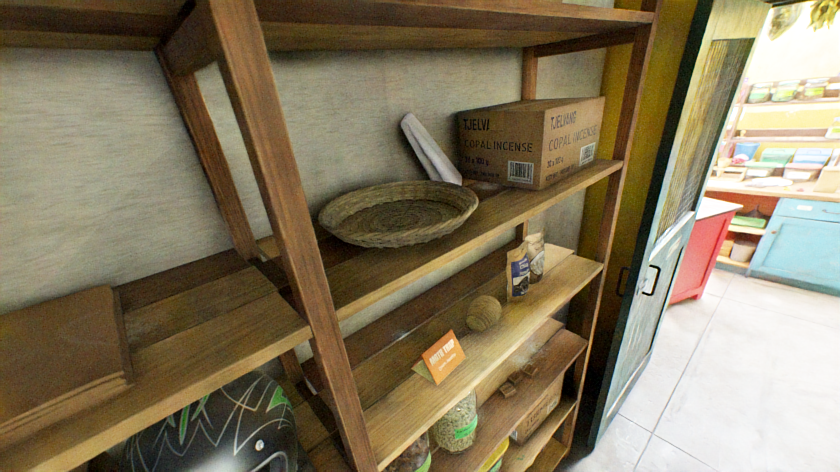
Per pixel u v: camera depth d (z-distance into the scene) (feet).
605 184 5.967
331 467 2.154
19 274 1.745
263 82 1.068
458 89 3.380
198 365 1.298
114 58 1.739
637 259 4.232
